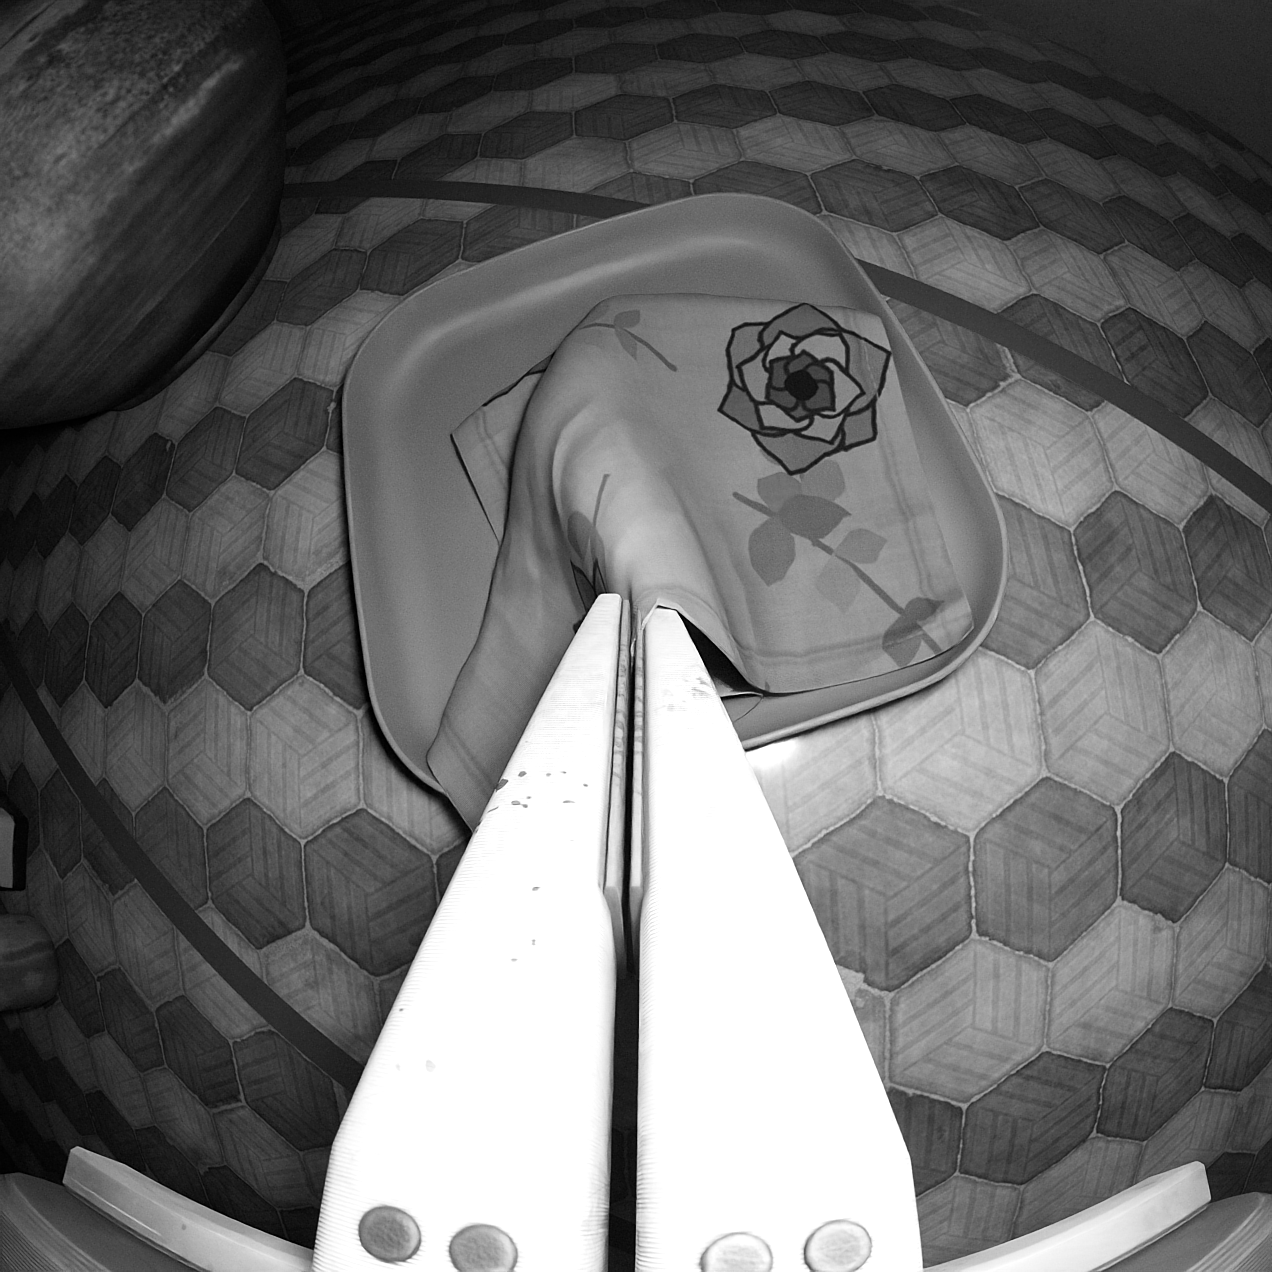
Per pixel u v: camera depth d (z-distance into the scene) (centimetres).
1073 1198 10.1
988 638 15.4
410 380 20.5
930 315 18.0
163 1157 15.0
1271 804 12.0
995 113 20.5
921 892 14.2
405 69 30.0
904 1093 12.7
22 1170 15.2
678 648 8.2
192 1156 14.9
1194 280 16.6
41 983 16.2
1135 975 12.1
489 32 29.7
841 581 16.2
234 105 14.2
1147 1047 11.2
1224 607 13.9
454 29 31.2
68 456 25.7
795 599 16.2
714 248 19.6
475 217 22.8
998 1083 12.2
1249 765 12.6
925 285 18.3
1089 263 17.6
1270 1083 8.8
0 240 9.3
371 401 19.6
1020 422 16.6
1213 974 11.2
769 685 14.5
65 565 23.3
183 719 19.3
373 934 16.3
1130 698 14.1
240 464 21.7
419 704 17.1
